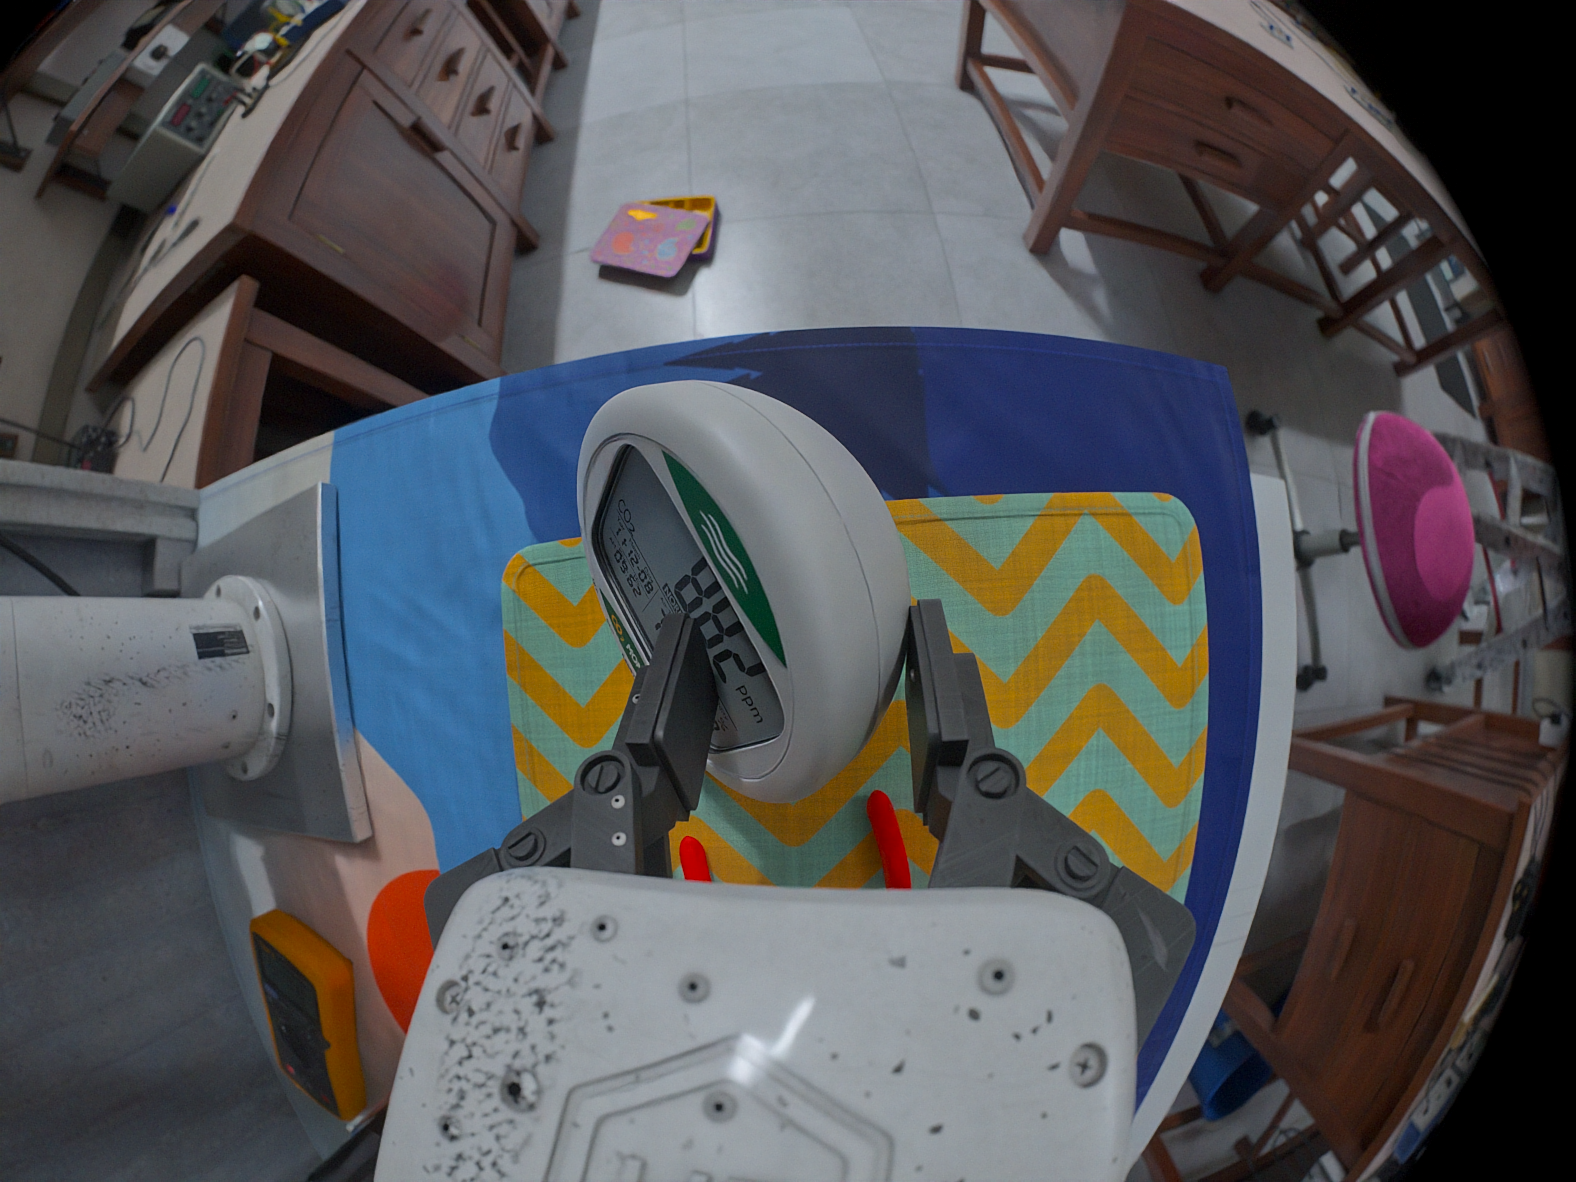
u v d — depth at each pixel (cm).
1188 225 69.6
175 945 27.4
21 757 10.4
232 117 44.0
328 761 24.3
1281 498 13.3
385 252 69.3
